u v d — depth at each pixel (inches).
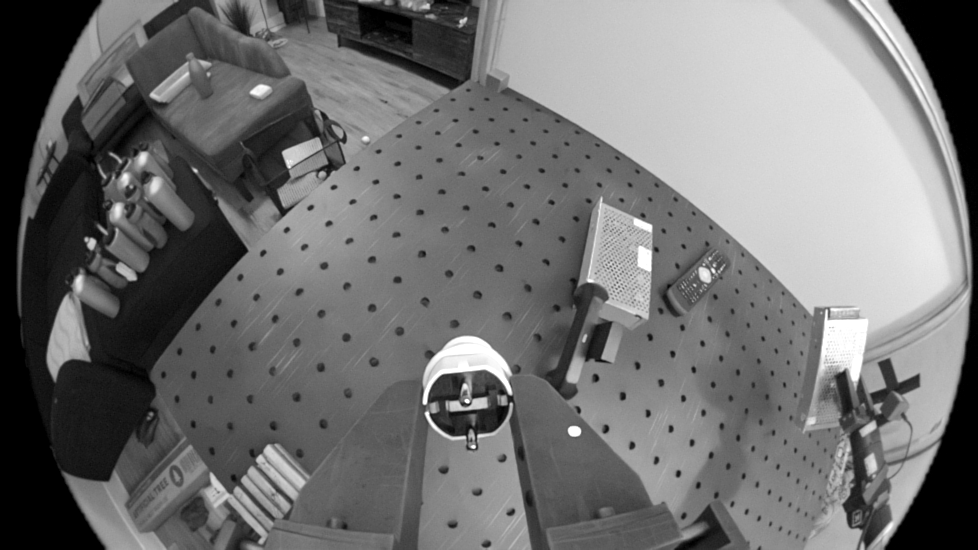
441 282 17.17
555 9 17.82
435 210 19.05
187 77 43.81
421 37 61.83
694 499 13.61
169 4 41.72
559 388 13.11
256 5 69.48
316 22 87.88
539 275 18.24
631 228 18.54
